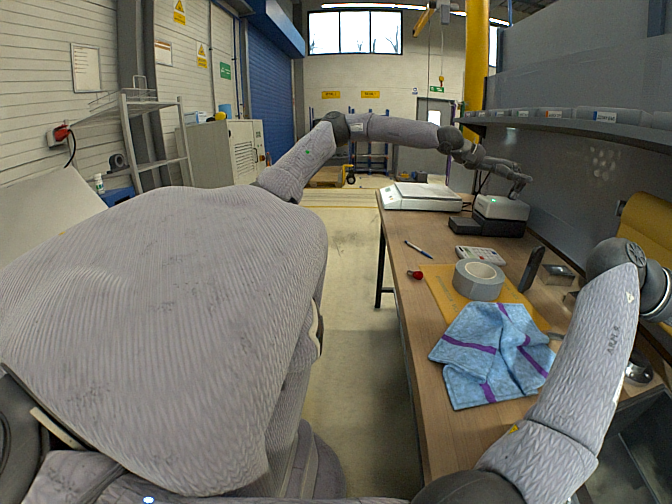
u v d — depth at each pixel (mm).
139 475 98
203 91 2270
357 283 2186
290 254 264
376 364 1430
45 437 73
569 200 667
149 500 81
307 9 4967
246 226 282
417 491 791
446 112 6097
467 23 1748
